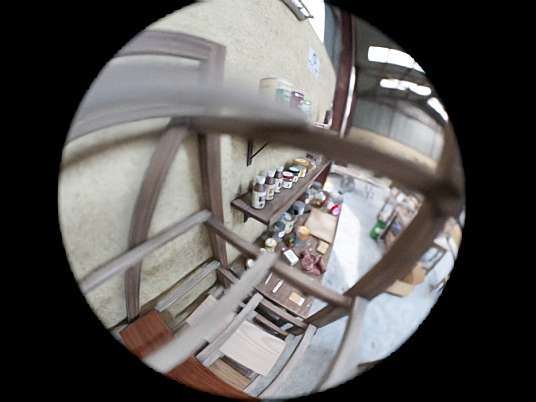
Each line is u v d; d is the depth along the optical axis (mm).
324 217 1327
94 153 149
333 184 4318
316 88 945
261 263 273
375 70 3280
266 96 73
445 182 68
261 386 476
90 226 169
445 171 79
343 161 139
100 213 191
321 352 763
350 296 233
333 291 238
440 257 1009
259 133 187
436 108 3125
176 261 443
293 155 1039
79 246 137
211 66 212
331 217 1338
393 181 112
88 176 149
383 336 716
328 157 147
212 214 409
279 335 649
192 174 391
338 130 1773
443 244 974
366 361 514
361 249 1966
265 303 434
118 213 233
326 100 1320
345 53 1172
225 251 550
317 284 254
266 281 741
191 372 161
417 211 135
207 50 183
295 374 585
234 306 191
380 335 745
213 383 145
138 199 241
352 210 3027
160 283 396
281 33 382
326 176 2157
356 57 3046
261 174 741
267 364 347
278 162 861
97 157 158
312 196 1608
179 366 166
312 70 761
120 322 225
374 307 1094
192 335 135
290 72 574
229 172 528
